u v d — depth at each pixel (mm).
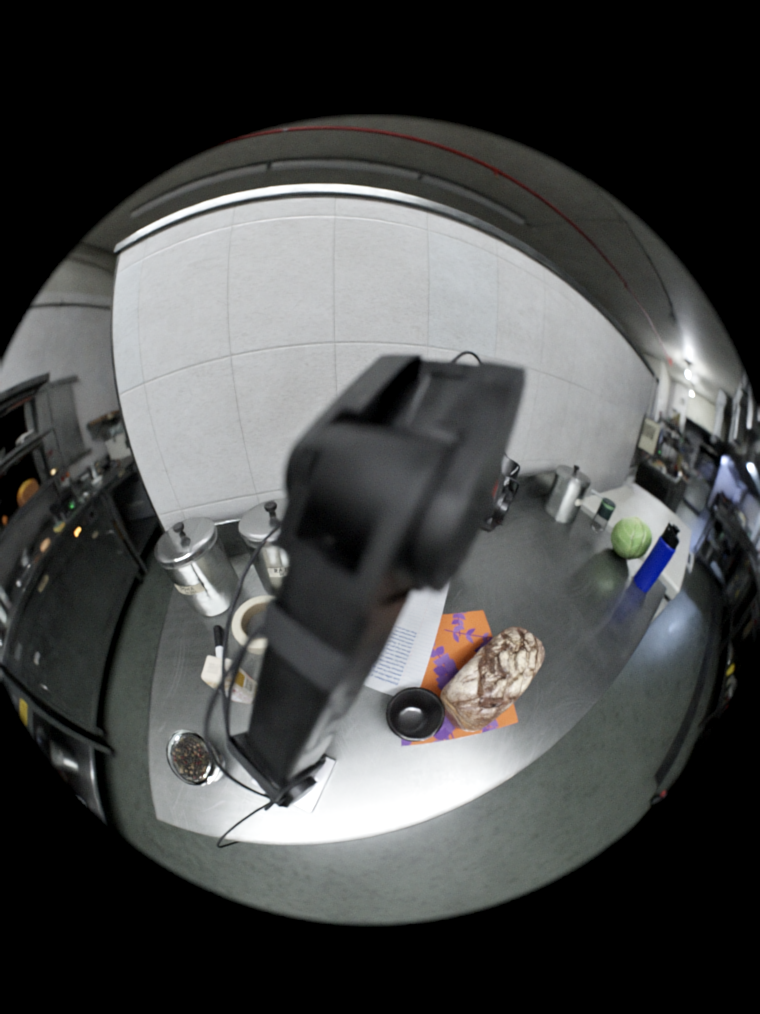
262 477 497
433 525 71
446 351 449
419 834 393
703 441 2905
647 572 369
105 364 1125
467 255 308
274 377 392
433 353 446
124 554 1247
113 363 230
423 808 158
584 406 652
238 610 395
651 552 365
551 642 347
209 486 465
